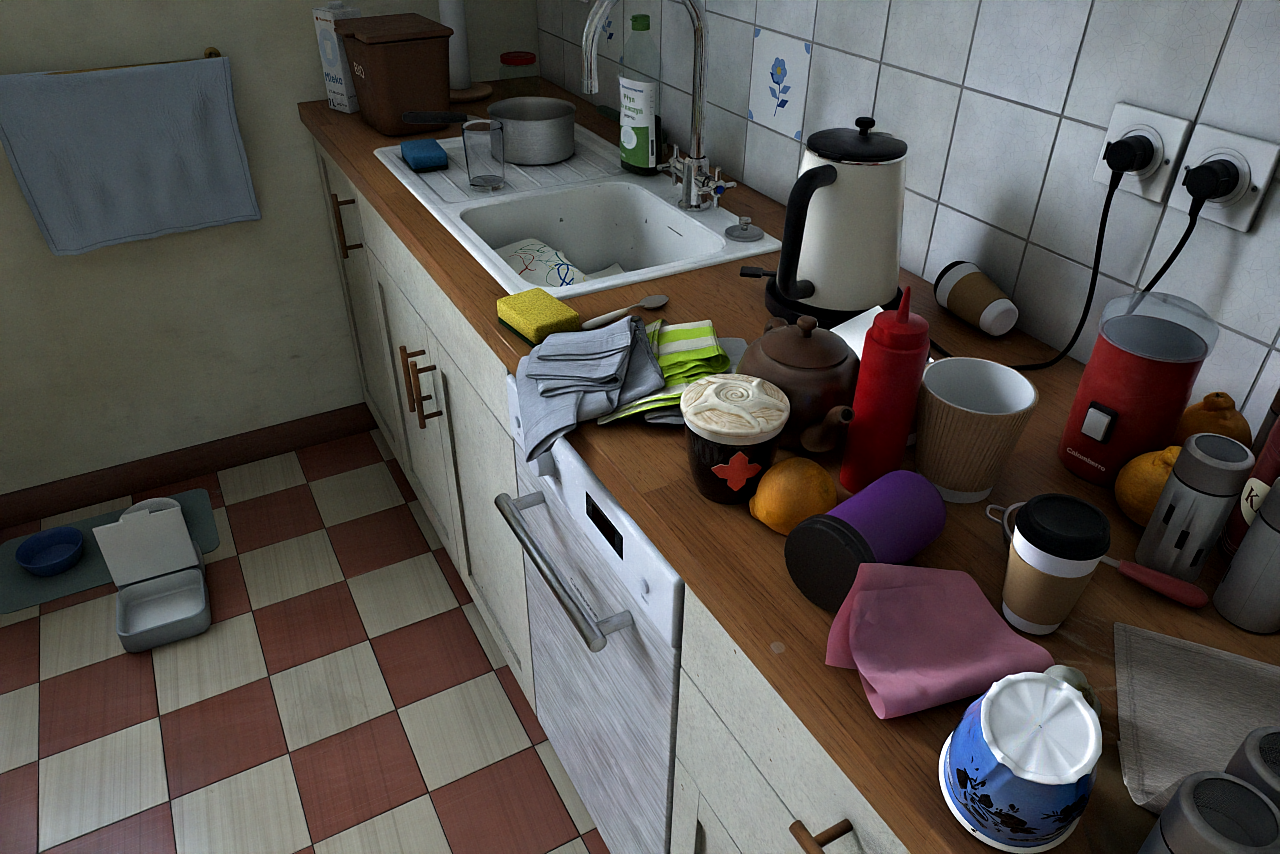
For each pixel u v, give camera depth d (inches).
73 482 84.96
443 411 62.34
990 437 30.55
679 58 64.86
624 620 38.90
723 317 45.07
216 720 66.46
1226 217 33.95
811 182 38.93
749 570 29.82
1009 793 19.52
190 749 64.38
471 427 57.64
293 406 92.68
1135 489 31.00
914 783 23.25
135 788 61.74
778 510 29.81
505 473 51.97
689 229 56.39
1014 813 19.88
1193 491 27.60
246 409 90.31
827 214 41.16
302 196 82.48
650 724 40.82
